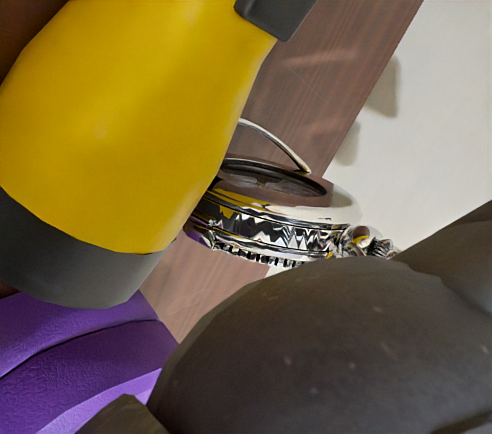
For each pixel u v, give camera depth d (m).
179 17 0.080
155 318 0.171
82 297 0.096
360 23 0.165
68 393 0.133
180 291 0.221
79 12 0.084
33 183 0.085
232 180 0.132
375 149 0.227
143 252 0.096
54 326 0.144
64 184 0.084
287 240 0.126
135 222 0.090
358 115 0.228
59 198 0.085
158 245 0.099
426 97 0.204
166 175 0.088
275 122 0.174
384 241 0.128
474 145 0.196
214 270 0.228
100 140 0.082
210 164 0.095
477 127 0.194
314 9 0.146
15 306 0.144
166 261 0.195
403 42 0.205
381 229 0.235
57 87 0.082
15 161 0.086
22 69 0.086
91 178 0.084
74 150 0.083
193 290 0.229
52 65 0.083
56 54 0.083
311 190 0.160
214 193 0.127
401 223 0.227
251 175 0.166
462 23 0.188
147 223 0.092
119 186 0.086
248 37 0.085
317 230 0.127
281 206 0.125
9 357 0.137
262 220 0.124
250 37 0.085
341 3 0.151
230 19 0.081
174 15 0.080
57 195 0.085
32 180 0.085
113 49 0.080
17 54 0.100
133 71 0.081
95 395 0.135
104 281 0.096
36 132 0.084
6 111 0.087
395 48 0.190
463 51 0.190
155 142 0.085
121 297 0.104
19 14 0.094
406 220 0.225
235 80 0.088
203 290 0.236
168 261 0.196
